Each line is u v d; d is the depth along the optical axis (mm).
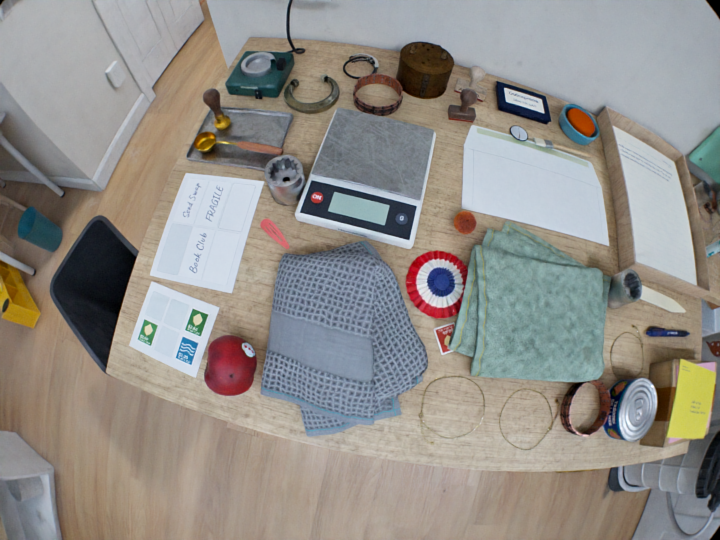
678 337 378
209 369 307
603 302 375
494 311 352
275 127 448
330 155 407
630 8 256
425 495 1063
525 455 337
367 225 388
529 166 442
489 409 354
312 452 1104
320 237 406
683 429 281
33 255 1272
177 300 379
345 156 407
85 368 1140
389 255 402
